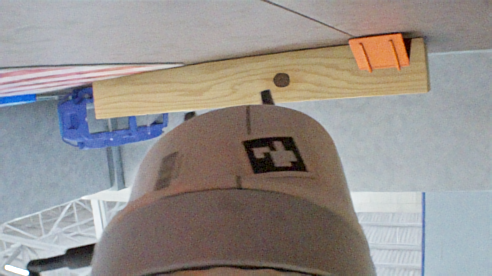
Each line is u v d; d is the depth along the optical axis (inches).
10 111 37.53
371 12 11.86
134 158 48.76
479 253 79.79
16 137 38.11
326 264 3.16
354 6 10.79
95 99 29.13
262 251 3.06
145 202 3.73
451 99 32.53
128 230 3.55
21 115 38.67
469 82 31.64
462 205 80.42
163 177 4.77
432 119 33.49
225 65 24.26
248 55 22.97
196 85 25.30
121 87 27.91
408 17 13.08
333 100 37.19
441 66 32.51
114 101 28.36
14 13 7.44
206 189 3.60
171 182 4.60
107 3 7.97
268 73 23.18
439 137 33.43
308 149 4.82
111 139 36.26
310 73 22.13
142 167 5.45
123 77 27.71
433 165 33.97
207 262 2.98
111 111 28.60
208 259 2.99
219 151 4.73
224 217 3.30
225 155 4.65
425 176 34.41
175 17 10.30
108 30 10.90
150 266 3.07
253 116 5.19
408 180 35.13
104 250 3.66
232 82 24.22
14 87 23.61
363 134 36.40
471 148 32.31
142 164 5.55
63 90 36.54
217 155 4.69
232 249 3.06
